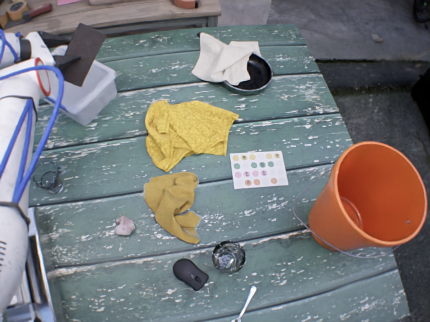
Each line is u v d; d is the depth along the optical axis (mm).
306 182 946
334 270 826
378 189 806
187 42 1188
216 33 1224
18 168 333
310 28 2435
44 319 640
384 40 2487
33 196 859
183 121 973
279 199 915
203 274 778
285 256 838
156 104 978
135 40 1178
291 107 1074
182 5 1207
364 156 747
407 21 2711
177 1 1199
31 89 457
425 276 1550
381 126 2019
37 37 603
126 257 806
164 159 932
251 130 1017
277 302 779
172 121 965
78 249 803
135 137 975
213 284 792
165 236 842
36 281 680
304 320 759
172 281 787
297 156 986
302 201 917
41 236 751
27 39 563
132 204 876
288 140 1011
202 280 770
